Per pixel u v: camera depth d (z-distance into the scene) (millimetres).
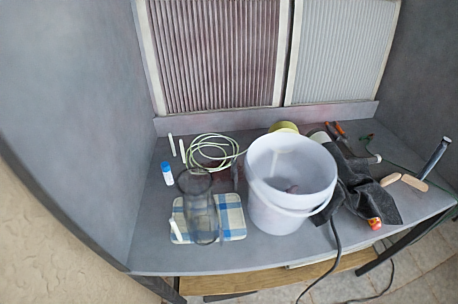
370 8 512
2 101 146
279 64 641
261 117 749
